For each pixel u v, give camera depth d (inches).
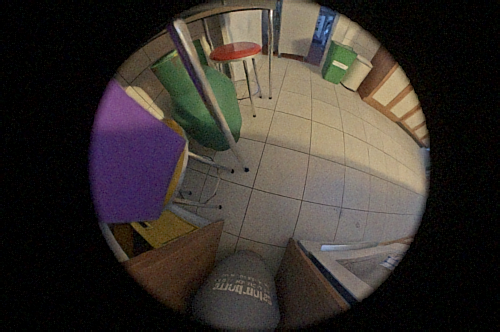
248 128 28.32
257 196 23.33
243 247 19.96
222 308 4.70
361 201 21.86
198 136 16.86
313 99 31.99
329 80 35.74
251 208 22.59
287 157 25.81
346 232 19.78
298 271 10.96
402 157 25.38
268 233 20.91
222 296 6.07
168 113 17.43
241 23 15.64
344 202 22.16
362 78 26.77
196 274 10.06
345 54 21.12
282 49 37.38
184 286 6.70
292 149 26.48
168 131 5.23
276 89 33.26
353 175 24.09
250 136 27.59
